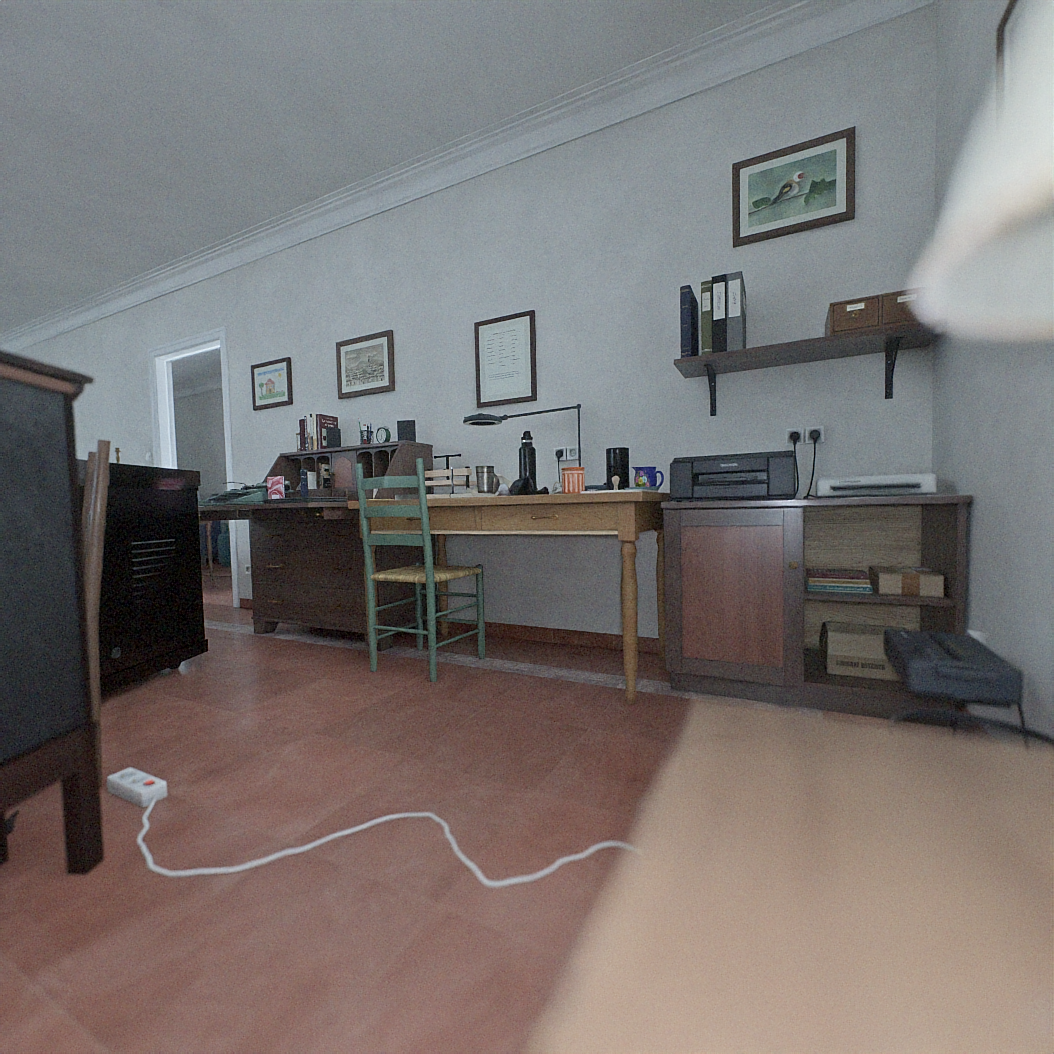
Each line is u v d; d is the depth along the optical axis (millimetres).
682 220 2275
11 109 2359
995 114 217
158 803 1263
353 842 1097
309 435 3118
